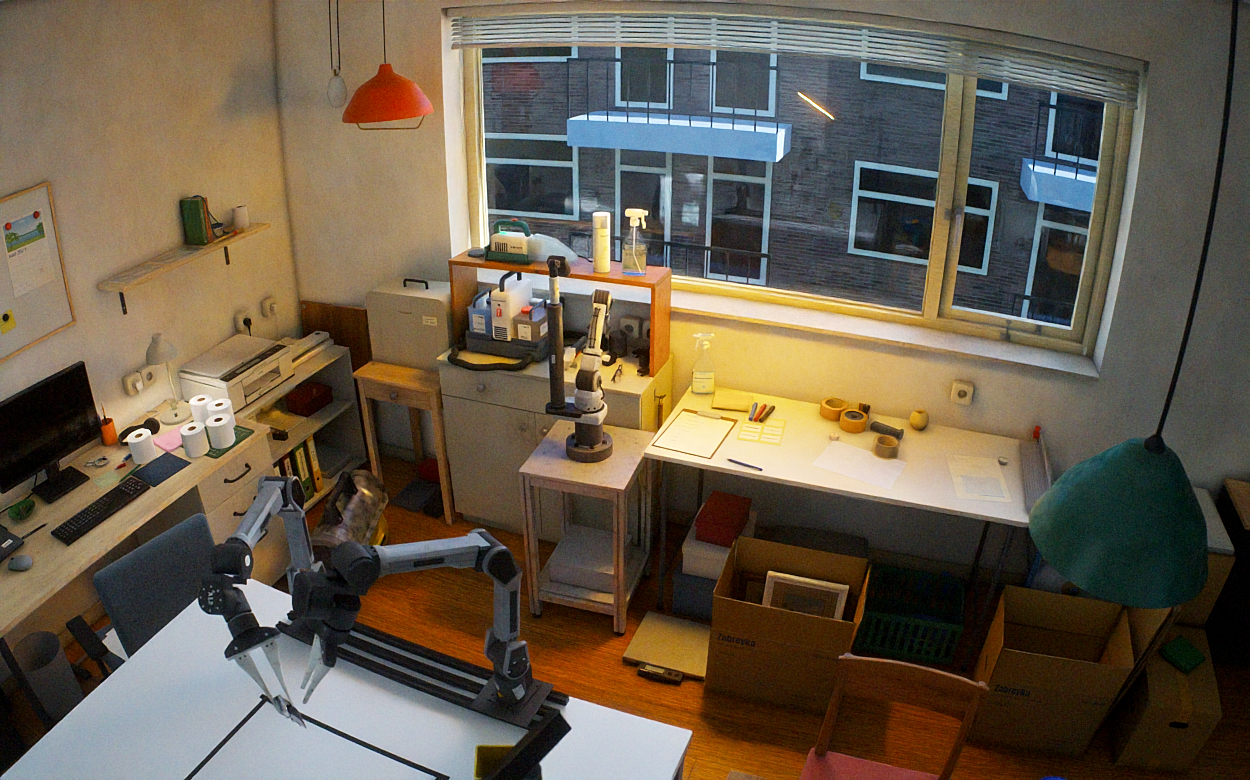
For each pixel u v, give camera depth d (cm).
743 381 334.0
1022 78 245.0
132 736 146.3
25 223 235.5
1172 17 207.5
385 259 373.3
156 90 282.9
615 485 278.3
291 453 361.2
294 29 335.2
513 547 359.2
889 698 191.7
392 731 158.2
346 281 388.0
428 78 323.7
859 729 261.5
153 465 274.8
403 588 331.2
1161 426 100.0
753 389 333.9
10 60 209.3
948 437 296.7
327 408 388.9
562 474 284.3
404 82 293.9
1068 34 227.2
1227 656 257.8
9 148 220.8
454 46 317.5
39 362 255.0
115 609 186.7
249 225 343.8
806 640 255.1
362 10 319.3
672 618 312.9
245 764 145.1
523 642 157.2
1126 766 228.0
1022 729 240.1
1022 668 229.1
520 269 318.7
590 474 284.5
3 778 126.1
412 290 346.6
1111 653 238.3
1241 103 208.8
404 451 421.0
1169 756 218.9
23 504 242.2
